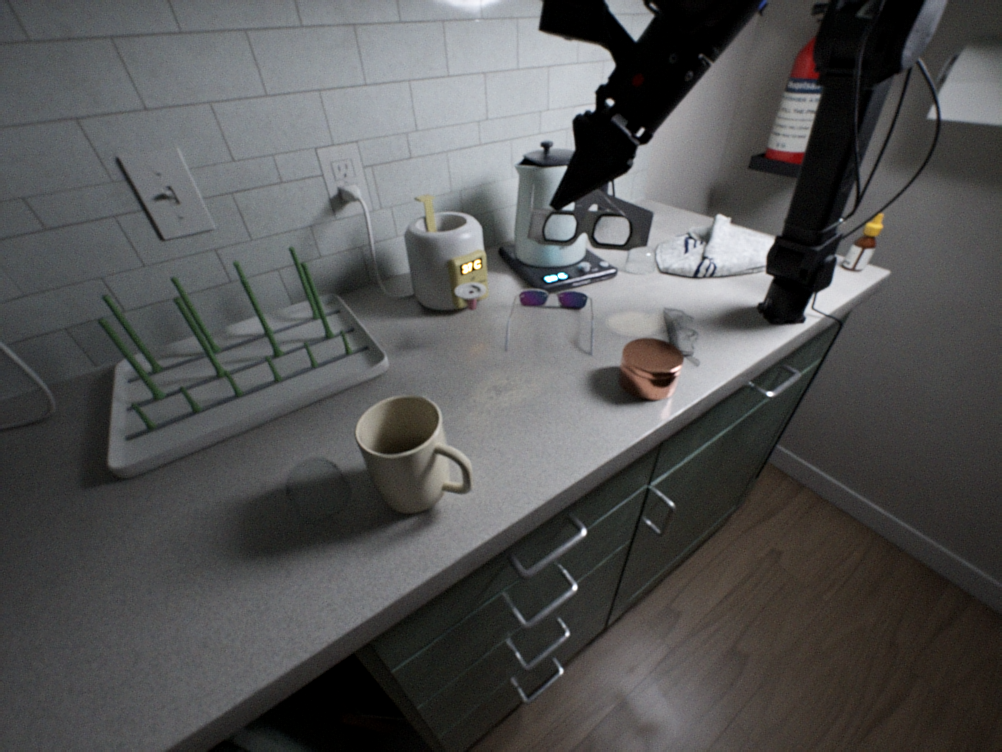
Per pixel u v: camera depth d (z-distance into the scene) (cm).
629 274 81.3
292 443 50.8
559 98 86.1
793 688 102.6
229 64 55.6
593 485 48.1
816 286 59.5
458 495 44.1
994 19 77.1
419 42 66.9
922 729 95.3
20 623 35.8
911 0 37.8
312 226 71.9
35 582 38.6
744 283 76.6
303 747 52.5
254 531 41.8
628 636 113.3
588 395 55.2
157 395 56.6
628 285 77.9
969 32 80.1
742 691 102.7
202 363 63.7
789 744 94.6
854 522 135.6
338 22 59.9
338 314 73.3
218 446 51.0
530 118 84.7
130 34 49.4
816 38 43.6
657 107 32.0
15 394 60.1
